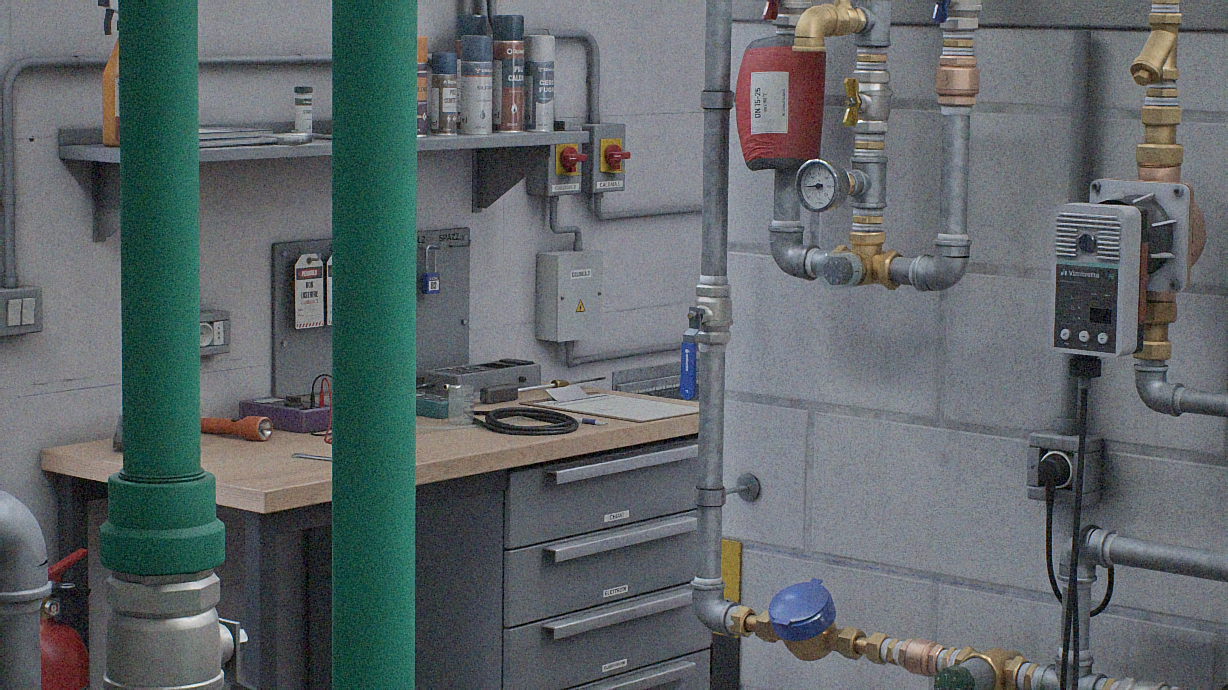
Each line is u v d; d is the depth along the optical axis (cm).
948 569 337.3
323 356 535.4
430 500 483.3
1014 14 323.1
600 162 587.2
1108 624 323.0
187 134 134.4
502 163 561.4
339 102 124.1
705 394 347.2
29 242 478.2
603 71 595.5
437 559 512.9
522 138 541.0
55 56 478.7
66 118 481.9
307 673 541.9
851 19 320.2
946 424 335.5
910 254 336.7
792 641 338.5
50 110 479.0
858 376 343.6
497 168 562.4
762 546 356.2
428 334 558.2
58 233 483.0
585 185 588.1
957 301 332.8
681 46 615.9
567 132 551.9
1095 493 320.6
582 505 515.7
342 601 126.9
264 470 465.2
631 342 612.0
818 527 349.9
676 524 533.5
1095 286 292.8
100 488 488.9
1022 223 325.8
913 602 341.2
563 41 584.2
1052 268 296.1
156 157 133.7
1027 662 321.8
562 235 590.1
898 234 337.6
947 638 338.4
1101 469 321.1
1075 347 295.1
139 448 135.7
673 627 541.5
